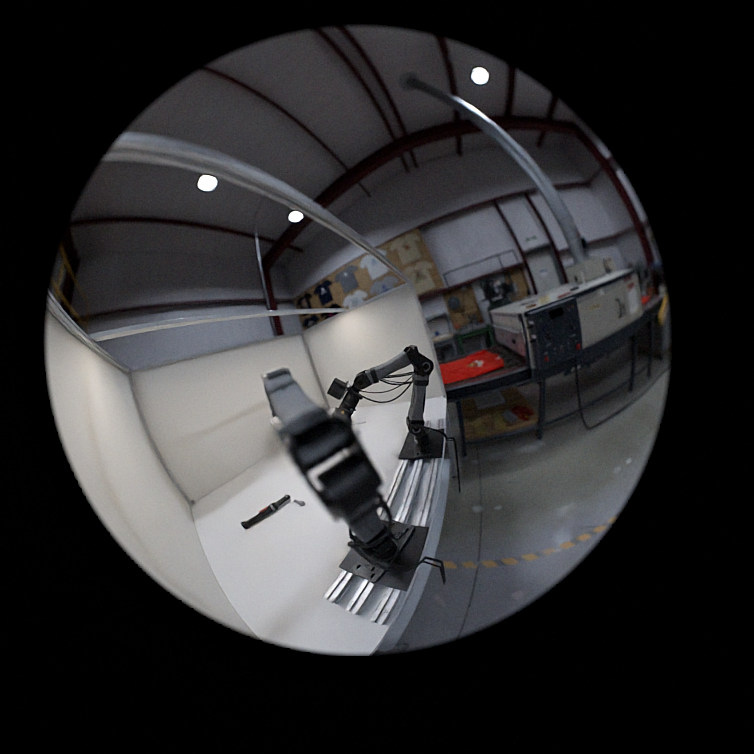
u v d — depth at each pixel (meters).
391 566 0.161
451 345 3.686
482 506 0.619
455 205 2.914
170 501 0.197
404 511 0.332
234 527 0.296
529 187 1.714
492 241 2.726
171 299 2.314
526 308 0.858
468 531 0.490
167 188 0.980
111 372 0.170
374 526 0.197
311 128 1.507
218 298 3.451
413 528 0.255
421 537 0.223
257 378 1.064
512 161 1.641
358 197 3.970
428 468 0.504
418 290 3.647
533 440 0.845
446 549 0.433
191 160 0.052
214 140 0.845
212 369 0.800
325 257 4.955
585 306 0.472
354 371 1.359
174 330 2.333
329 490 0.133
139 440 0.230
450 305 3.378
